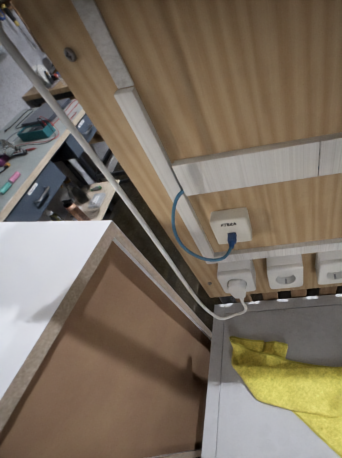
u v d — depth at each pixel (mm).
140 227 2122
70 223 376
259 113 265
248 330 593
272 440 467
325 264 437
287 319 592
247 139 288
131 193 2420
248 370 511
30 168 1252
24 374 260
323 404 470
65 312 301
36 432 283
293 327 579
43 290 309
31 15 201
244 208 370
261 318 604
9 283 327
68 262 330
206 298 1625
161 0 195
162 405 538
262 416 491
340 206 376
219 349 580
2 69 1677
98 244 343
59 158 1541
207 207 374
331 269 448
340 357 526
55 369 302
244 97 252
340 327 561
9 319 293
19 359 261
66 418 319
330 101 256
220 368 556
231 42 216
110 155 2699
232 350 573
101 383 372
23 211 1181
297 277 469
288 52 223
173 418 587
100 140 2112
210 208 376
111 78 237
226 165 298
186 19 204
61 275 319
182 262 1828
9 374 253
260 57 225
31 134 1412
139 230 2103
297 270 449
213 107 259
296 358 540
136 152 299
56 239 361
